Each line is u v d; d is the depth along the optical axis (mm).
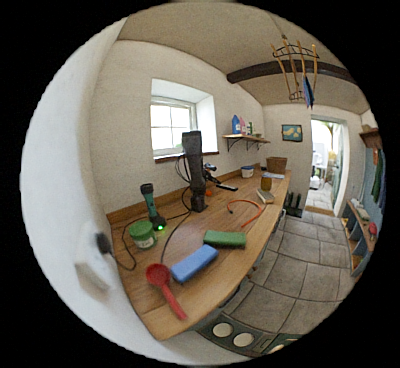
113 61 228
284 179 1048
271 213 512
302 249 933
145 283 207
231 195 792
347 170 853
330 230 941
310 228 1220
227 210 601
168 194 721
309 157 1489
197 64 658
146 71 423
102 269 102
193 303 164
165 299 168
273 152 2043
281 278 692
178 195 779
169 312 131
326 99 661
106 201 457
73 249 70
